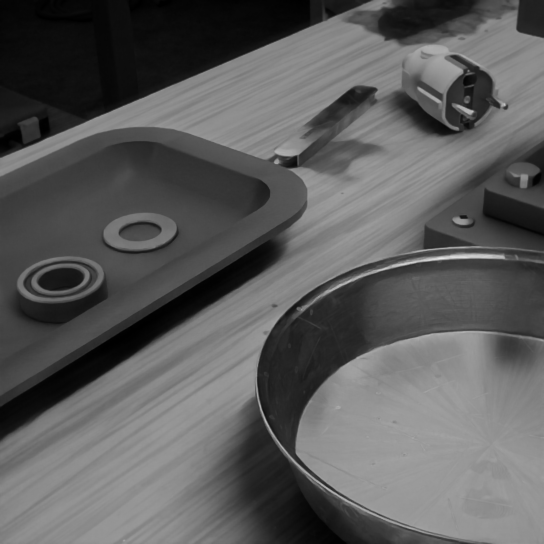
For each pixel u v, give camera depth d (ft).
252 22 10.838
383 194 1.711
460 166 1.783
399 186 1.731
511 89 2.029
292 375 1.205
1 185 1.586
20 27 10.834
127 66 6.678
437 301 1.324
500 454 1.161
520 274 1.307
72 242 1.583
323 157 1.813
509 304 1.323
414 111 1.958
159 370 1.355
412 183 1.739
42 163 1.641
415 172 1.769
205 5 11.262
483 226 1.547
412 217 1.651
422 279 1.310
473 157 1.808
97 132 1.910
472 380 1.264
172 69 9.898
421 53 1.902
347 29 2.294
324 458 1.161
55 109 7.481
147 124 1.933
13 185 1.586
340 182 1.746
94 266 1.466
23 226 1.580
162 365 1.363
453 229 1.542
